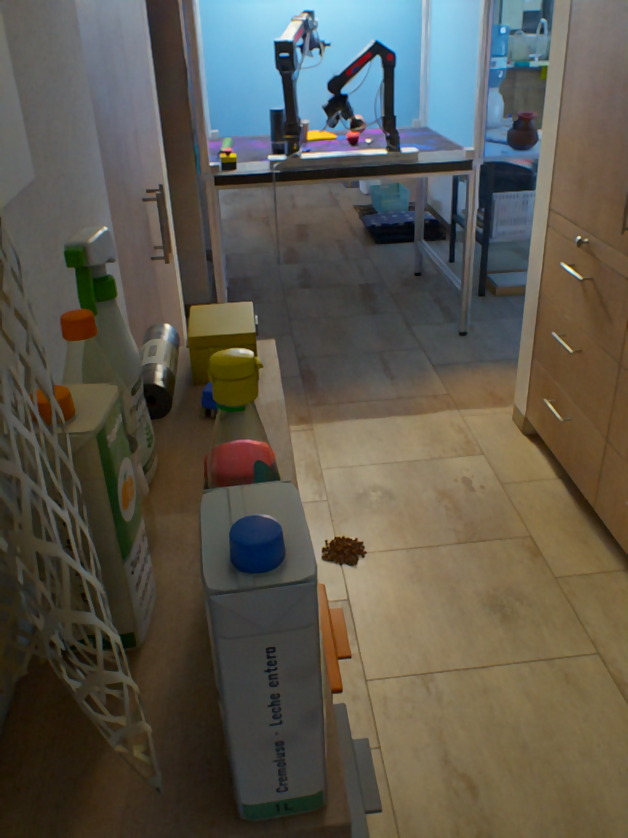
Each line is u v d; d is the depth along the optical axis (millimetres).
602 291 2107
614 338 2061
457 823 1514
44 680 573
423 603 2073
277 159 3174
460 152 3380
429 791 1579
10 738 528
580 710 1742
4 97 662
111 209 1189
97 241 683
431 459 2716
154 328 1060
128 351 740
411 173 3229
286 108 3105
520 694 1790
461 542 2298
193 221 3797
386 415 3013
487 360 3429
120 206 1281
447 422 2946
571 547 2257
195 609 636
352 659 1906
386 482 2598
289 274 4612
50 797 487
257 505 435
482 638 1952
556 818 1514
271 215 5908
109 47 1299
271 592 374
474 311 3964
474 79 3277
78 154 967
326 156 3193
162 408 924
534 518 2389
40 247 750
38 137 775
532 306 2635
